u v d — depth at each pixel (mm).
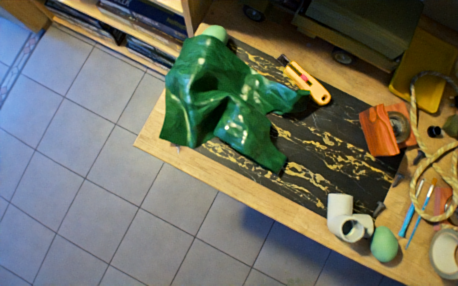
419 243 654
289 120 683
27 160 1426
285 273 1375
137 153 1434
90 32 1399
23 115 1451
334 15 551
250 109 624
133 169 1425
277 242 1391
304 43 705
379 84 695
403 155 676
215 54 639
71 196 1409
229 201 1410
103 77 1475
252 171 670
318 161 673
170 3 706
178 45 981
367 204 663
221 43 648
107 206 1405
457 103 685
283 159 655
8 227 1388
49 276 1364
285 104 643
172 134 655
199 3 708
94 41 1496
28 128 1444
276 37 706
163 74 1414
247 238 1392
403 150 677
